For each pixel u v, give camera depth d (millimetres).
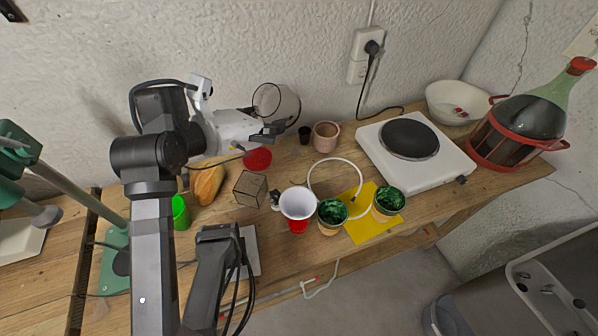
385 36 743
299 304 1316
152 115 297
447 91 983
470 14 793
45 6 439
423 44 820
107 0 461
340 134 908
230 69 652
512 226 1005
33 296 573
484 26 855
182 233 682
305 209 665
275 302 1122
